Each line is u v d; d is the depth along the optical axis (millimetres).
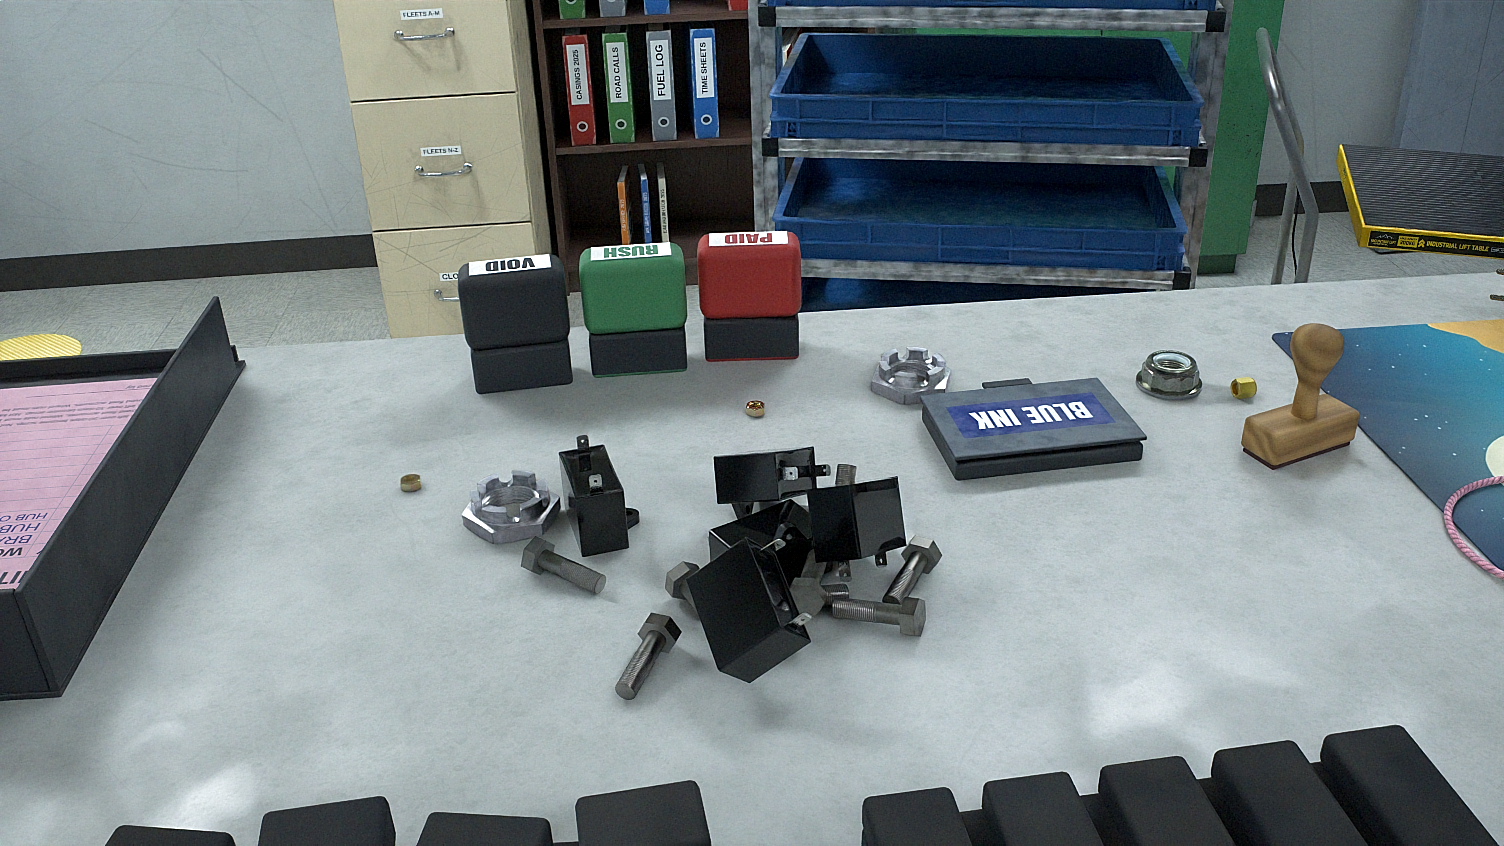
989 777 523
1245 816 452
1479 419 760
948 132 1826
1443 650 581
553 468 745
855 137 1849
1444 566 637
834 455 749
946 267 1904
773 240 827
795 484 678
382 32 2790
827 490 614
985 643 598
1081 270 1875
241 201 3614
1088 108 1780
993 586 635
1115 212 2089
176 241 3653
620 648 602
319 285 3633
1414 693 557
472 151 2935
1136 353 852
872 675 581
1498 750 525
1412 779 457
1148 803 452
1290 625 601
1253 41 3167
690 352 872
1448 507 672
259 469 753
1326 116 3768
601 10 3176
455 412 807
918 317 910
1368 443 743
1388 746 472
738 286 828
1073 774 523
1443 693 556
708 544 657
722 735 550
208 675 592
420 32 2797
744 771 531
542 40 3179
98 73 3409
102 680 590
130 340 3352
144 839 440
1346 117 3774
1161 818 446
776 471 654
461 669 592
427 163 2939
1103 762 529
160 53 3399
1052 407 757
